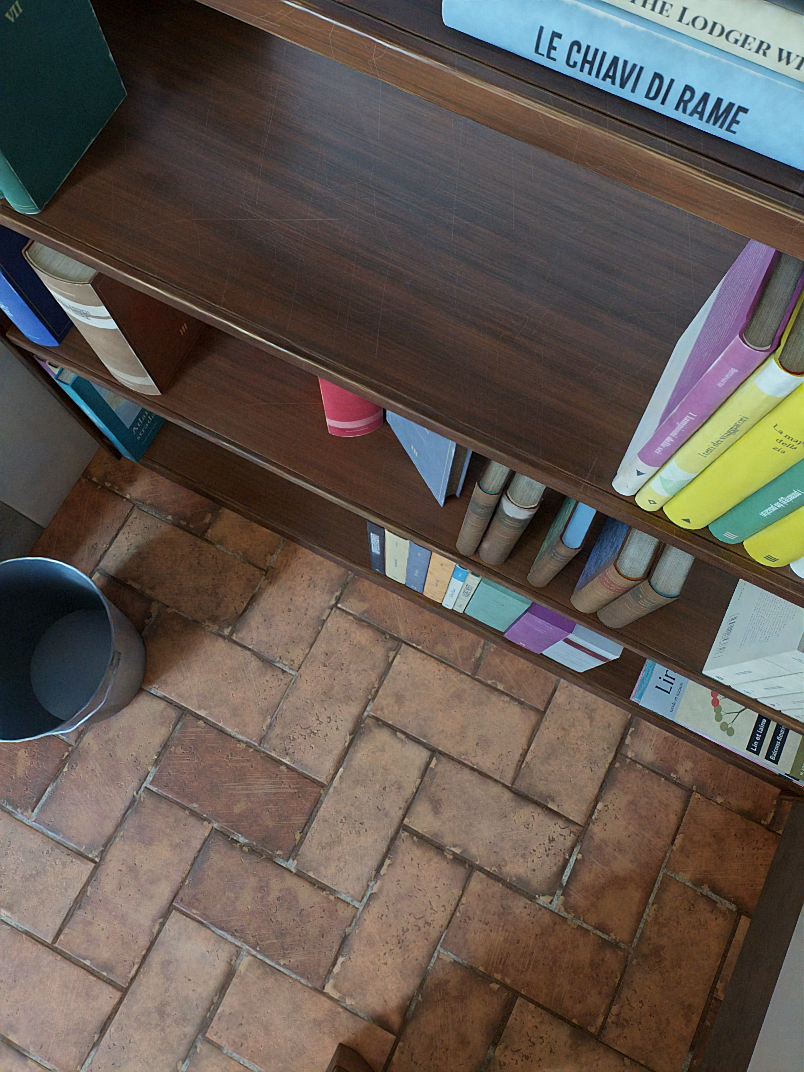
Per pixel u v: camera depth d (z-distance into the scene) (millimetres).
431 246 648
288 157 669
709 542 584
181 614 1392
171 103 682
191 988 1237
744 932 1266
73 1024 1223
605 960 1253
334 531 1329
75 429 1365
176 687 1357
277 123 678
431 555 1043
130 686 1284
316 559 1419
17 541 1360
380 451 984
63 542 1422
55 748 1329
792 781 1228
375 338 625
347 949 1253
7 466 1237
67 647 1368
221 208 655
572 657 1195
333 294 635
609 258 646
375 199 659
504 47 297
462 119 681
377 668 1369
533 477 611
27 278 906
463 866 1287
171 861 1285
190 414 994
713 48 267
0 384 1133
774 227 294
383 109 683
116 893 1271
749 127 276
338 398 880
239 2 320
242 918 1264
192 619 1390
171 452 1363
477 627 1289
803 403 396
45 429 1284
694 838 1302
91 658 1364
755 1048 1106
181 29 703
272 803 1309
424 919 1266
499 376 618
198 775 1320
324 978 1243
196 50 697
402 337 626
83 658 1363
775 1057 1057
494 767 1328
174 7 709
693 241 651
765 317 387
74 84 623
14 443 1226
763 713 910
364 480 974
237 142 672
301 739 1337
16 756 1325
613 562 760
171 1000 1233
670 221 656
